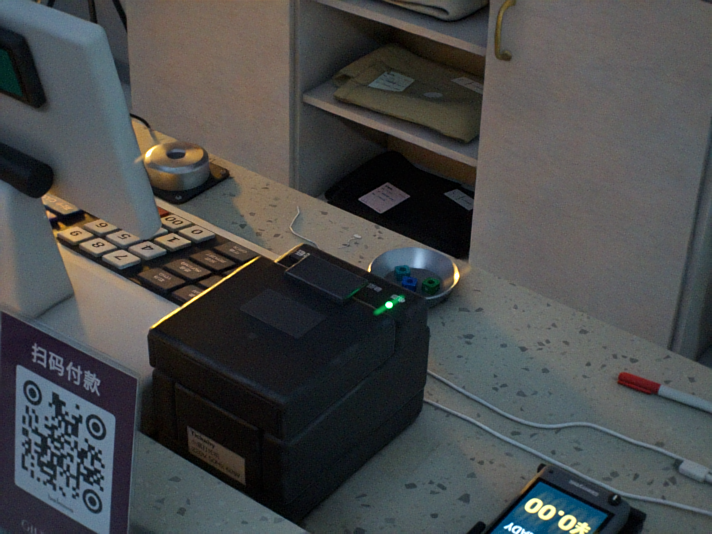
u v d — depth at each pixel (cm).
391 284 105.6
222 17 276.5
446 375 116.4
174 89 296.8
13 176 102.9
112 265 119.1
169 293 115.6
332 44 278.2
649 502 102.8
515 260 254.5
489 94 240.6
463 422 111.0
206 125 295.2
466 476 105.4
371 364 99.6
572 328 122.5
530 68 232.1
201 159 142.2
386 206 287.8
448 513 101.8
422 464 106.6
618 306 243.1
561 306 125.5
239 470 98.5
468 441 109.0
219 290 102.4
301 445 95.3
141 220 101.5
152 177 141.7
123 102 94.7
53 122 99.7
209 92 289.7
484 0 253.4
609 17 216.7
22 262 107.1
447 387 115.0
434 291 125.9
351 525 100.6
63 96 95.9
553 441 109.1
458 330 122.0
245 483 98.8
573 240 243.1
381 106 266.1
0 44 94.4
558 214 242.7
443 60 290.0
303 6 264.8
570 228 242.4
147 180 100.2
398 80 275.9
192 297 114.7
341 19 277.5
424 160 306.9
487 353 119.1
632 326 243.0
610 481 104.9
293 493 97.1
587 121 229.2
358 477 105.1
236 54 278.8
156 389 101.0
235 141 291.4
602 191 233.9
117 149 96.3
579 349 119.8
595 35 220.1
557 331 122.1
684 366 117.8
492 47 235.4
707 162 219.1
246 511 77.9
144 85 303.0
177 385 99.0
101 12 361.4
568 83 228.2
